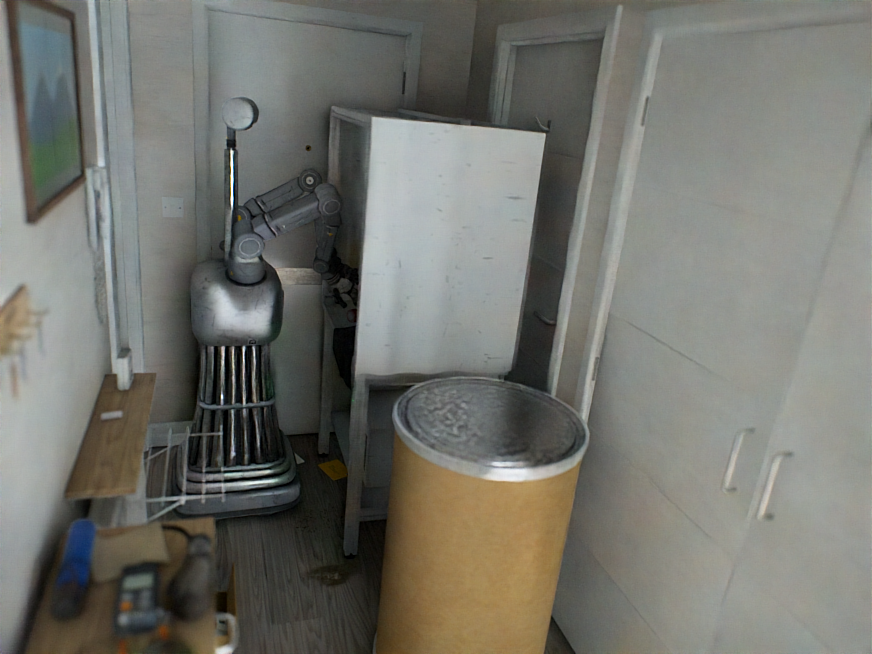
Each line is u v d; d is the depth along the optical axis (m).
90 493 1.489
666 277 1.796
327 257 2.627
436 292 2.305
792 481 1.412
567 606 2.320
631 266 1.945
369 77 3.006
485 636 1.855
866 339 1.249
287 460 2.862
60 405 1.456
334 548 2.681
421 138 2.112
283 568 2.542
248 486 2.752
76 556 1.246
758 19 1.465
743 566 1.548
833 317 1.315
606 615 2.090
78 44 1.702
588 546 2.186
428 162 2.148
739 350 1.550
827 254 1.328
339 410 3.537
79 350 1.671
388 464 2.691
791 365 1.411
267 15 2.783
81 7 1.748
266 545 2.658
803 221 1.379
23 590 1.159
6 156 1.091
